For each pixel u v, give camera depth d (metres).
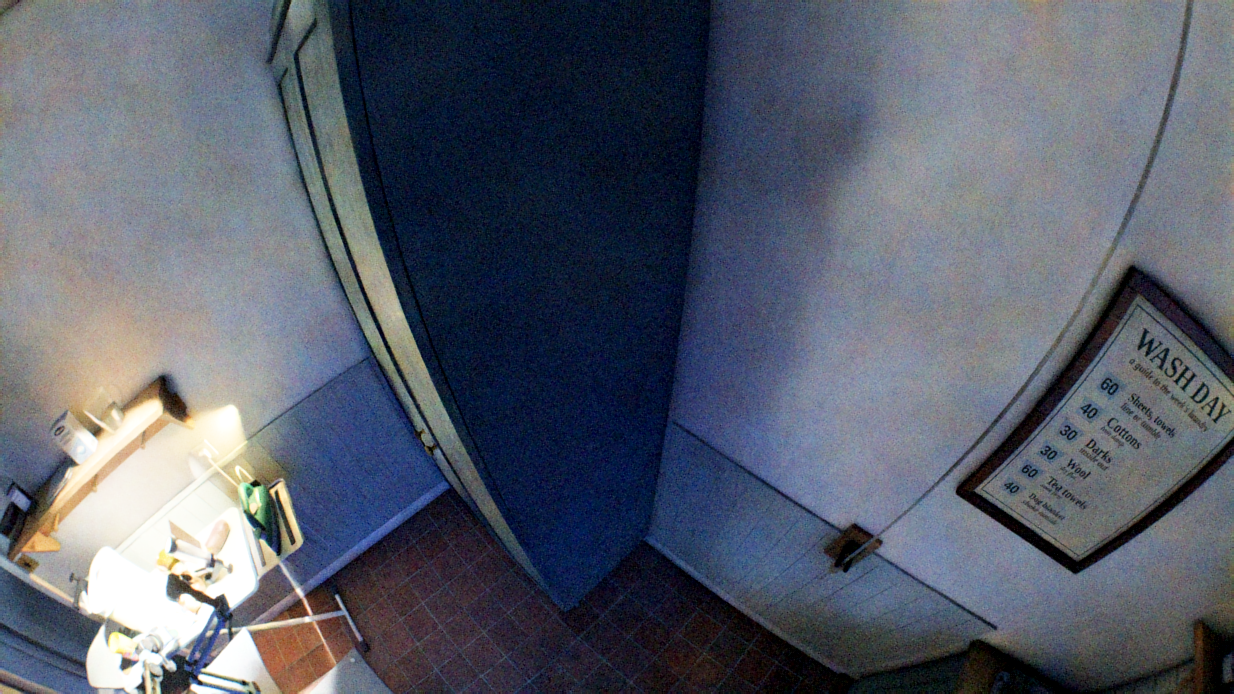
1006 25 0.210
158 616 0.518
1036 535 0.446
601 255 0.595
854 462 0.756
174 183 0.527
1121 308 0.239
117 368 0.522
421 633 1.414
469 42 0.281
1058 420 0.374
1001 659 0.567
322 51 0.222
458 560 1.720
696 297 0.852
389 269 0.353
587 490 0.985
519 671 1.346
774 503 1.013
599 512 1.136
